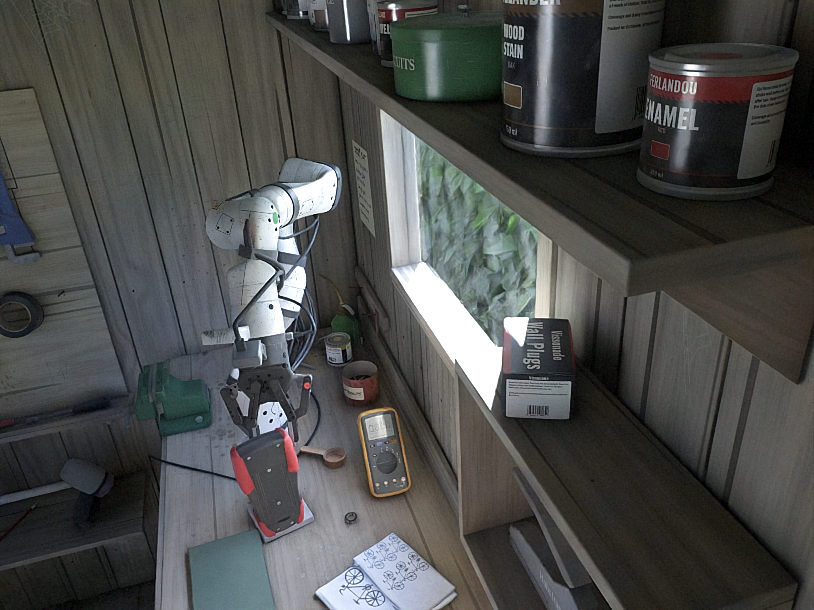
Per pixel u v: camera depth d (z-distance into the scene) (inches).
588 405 26.29
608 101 17.03
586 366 29.03
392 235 60.53
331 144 74.33
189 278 76.47
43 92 64.31
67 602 92.31
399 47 25.02
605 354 27.23
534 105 17.61
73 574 89.96
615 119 17.29
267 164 73.36
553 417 25.56
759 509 20.07
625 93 17.06
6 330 69.71
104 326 75.33
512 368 25.28
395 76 26.16
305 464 61.48
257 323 37.95
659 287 12.56
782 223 13.13
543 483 22.72
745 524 20.82
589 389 27.19
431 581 48.62
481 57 23.71
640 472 22.90
